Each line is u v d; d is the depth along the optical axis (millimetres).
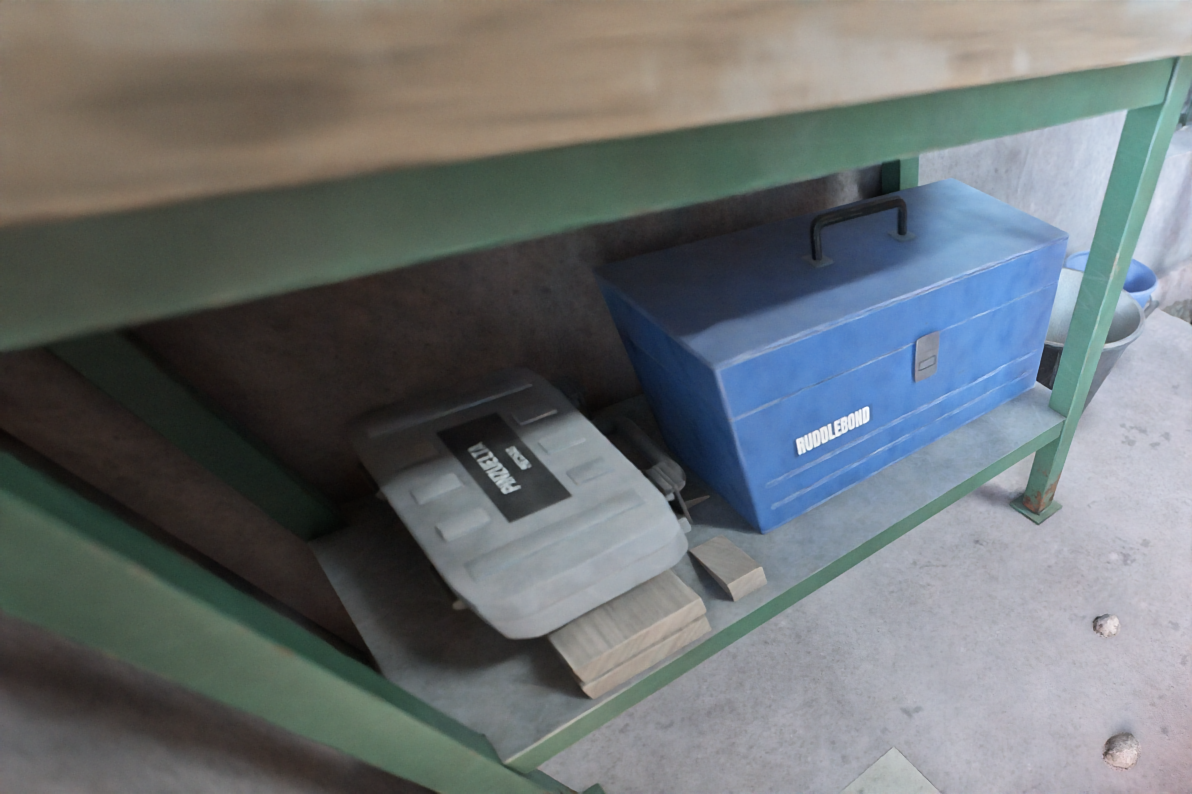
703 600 554
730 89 243
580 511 439
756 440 518
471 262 543
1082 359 717
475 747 422
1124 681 786
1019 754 708
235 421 481
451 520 421
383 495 462
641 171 267
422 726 371
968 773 687
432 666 487
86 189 154
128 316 192
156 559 245
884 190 783
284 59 163
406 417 479
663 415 608
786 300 508
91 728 307
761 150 298
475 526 421
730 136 284
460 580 395
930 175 846
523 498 443
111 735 314
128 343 402
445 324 558
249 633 271
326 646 327
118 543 230
